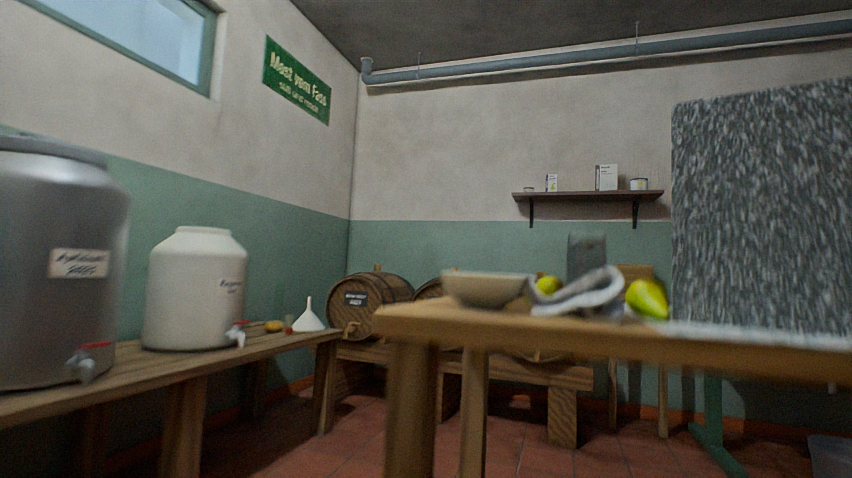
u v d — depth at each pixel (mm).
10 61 1221
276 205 2387
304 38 2614
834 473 1461
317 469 1636
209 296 1433
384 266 3092
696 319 538
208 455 1709
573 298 595
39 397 904
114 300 1118
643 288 578
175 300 1388
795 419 2204
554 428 1986
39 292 942
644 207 2548
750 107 532
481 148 2933
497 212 2849
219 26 2019
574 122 2738
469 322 513
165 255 1404
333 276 3011
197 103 1853
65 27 1355
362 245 3171
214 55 2010
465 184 2946
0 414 802
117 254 1116
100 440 1393
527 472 1695
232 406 2086
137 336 1609
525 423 2256
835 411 2153
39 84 1290
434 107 3086
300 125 2592
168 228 1727
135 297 1598
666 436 2135
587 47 2759
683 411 2366
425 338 530
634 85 2638
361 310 2401
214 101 1980
